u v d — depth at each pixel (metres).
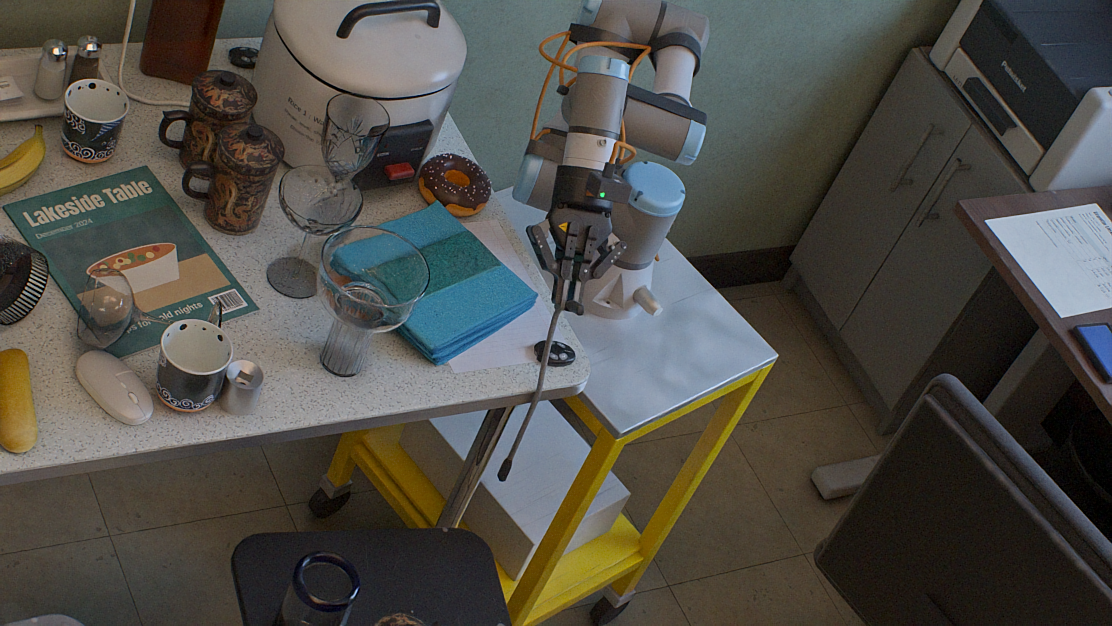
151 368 2.094
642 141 2.255
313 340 2.210
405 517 2.779
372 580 2.347
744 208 3.530
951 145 3.263
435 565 2.398
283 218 2.339
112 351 2.085
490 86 2.923
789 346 3.650
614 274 2.446
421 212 2.391
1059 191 3.022
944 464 2.318
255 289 2.236
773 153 3.427
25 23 2.401
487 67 2.884
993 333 3.423
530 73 2.942
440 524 2.582
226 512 2.908
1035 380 3.398
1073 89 3.012
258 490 2.960
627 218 2.383
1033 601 2.269
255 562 2.304
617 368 2.423
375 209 2.409
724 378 2.480
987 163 3.189
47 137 2.297
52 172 2.257
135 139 2.348
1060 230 2.941
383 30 2.316
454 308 2.285
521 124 3.033
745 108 3.275
